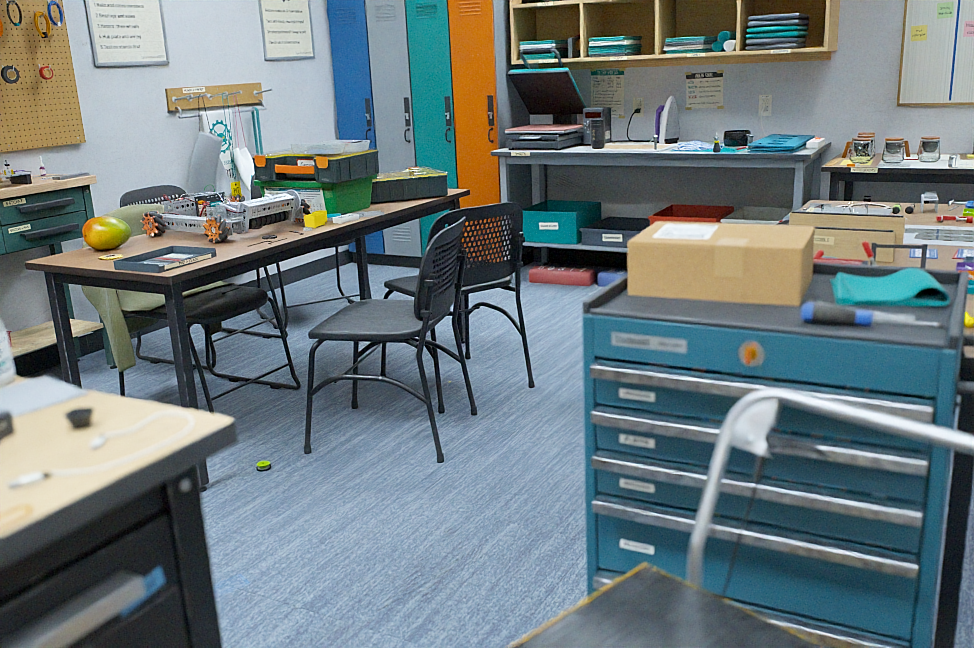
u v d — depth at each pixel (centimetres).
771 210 518.0
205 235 338.1
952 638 193.8
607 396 159.1
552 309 495.7
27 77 408.7
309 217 342.2
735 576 156.6
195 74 496.7
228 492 298.5
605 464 160.1
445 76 556.4
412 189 400.2
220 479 308.2
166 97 480.2
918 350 132.6
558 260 603.8
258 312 508.8
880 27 478.4
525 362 411.9
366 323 318.2
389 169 594.0
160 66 475.5
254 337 469.0
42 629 96.6
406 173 413.4
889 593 144.5
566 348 428.9
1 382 131.1
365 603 233.7
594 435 162.4
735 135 487.3
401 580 243.3
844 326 142.9
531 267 596.2
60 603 100.4
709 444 152.3
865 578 145.7
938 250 261.6
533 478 298.6
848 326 142.8
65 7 424.5
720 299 160.4
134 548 108.8
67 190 398.1
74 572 101.6
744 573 155.7
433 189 404.0
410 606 231.5
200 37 497.3
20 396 126.8
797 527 148.9
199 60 498.2
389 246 610.5
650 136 552.3
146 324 389.2
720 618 115.0
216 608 121.6
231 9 515.1
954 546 188.5
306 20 570.1
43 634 95.7
